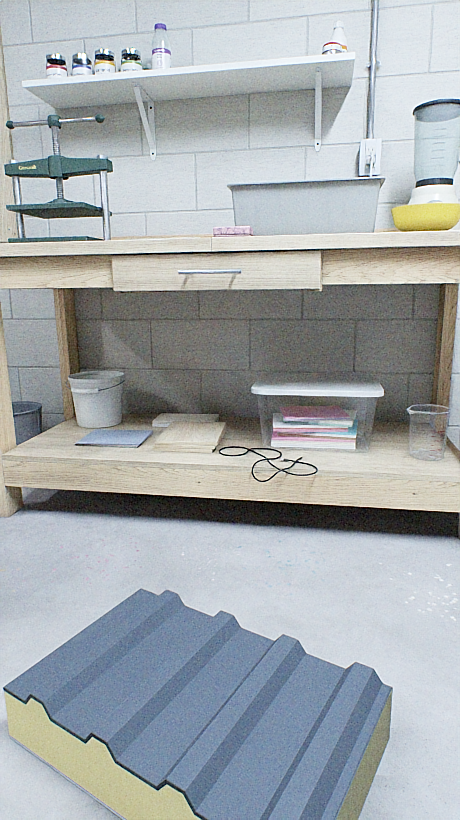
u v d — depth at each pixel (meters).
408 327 1.907
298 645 0.899
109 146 1.944
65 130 1.958
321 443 1.653
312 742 0.701
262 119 1.833
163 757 0.705
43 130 1.972
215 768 0.678
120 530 1.589
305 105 1.800
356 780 0.685
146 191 1.958
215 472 1.526
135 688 0.828
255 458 1.573
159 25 1.704
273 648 0.885
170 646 0.924
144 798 0.684
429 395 1.948
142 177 1.949
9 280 1.502
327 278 1.350
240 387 2.067
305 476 1.482
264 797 0.648
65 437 1.821
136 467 1.567
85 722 0.764
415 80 1.727
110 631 0.966
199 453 1.627
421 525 1.598
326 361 1.986
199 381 2.090
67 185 2.004
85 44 1.878
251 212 1.433
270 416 2.072
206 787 0.657
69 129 1.955
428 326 1.894
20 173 1.683
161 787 0.659
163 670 0.837
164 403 2.137
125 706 0.766
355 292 1.911
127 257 1.408
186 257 1.381
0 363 1.622
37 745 0.811
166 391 2.124
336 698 0.776
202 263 1.377
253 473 1.479
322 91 1.781
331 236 1.296
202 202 1.932
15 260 1.485
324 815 0.625
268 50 1.781
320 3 1.724
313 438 1.661
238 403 2.083
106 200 1.671
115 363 2.135
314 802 0.627
